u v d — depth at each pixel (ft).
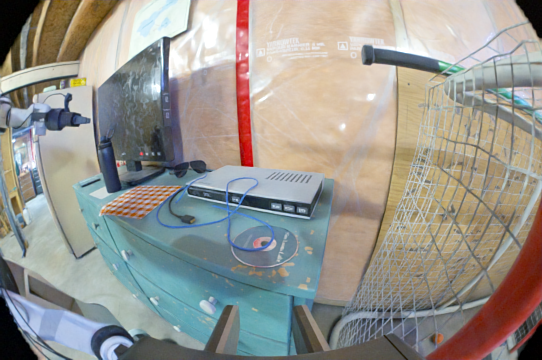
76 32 2.163
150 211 1.375
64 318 0.313
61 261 2.610
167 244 0.985
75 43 2.749
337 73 1.747
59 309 0.305
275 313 0.867
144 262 1.307
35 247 2.267
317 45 1.680
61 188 2.691
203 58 2.191
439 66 0.520
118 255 1.799
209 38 2.032
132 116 1.965
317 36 1.646
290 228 1.186
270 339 1.090
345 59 1.675
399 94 1.567
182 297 1.259
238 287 0.872
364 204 2.179
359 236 2.382
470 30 0.787
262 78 2.055
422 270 2.087
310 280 0.761
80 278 2.480
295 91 1.975
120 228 1.282
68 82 5.048
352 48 1.581
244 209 1.451
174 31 2.029
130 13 2.204
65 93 2.271
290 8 1.616
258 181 1.611
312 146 2.130
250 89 2.193
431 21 1.074
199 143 2.635
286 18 1.676
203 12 1.913
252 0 1.710
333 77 1.776
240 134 2.374
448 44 1.110
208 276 0.935
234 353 0.219
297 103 2.017
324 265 2.675
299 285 0.736
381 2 1.244
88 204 1.705
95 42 2.933
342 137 1.985
